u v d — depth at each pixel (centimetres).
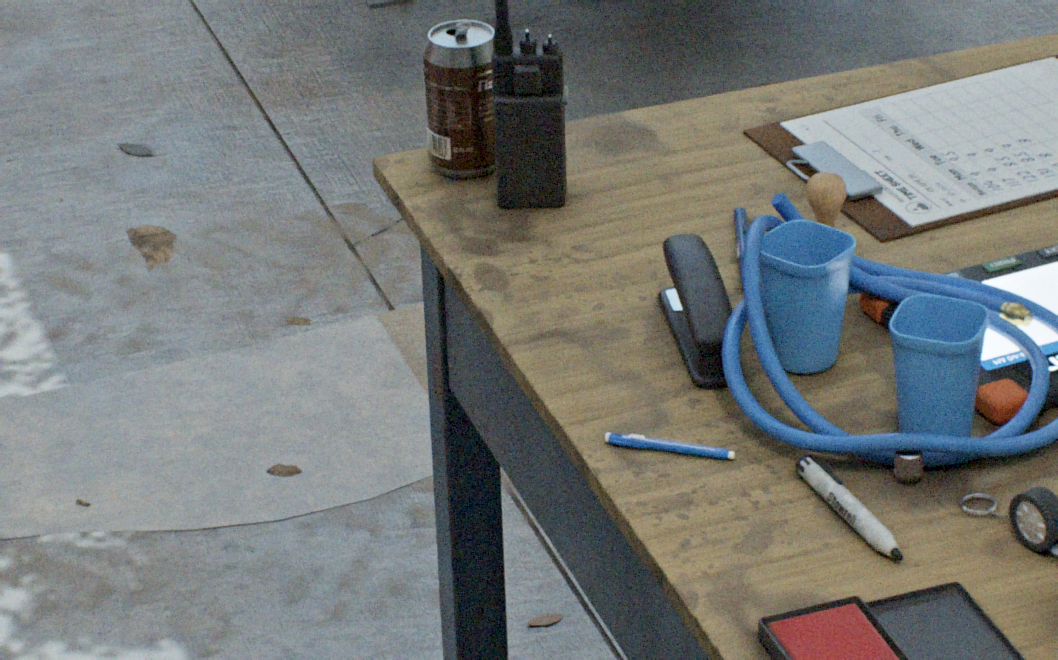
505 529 368.9
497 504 272.7
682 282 230.7
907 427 217.7
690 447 219.2
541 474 242.3
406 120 468.5
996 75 272.2
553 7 504.0
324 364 404.5
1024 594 203.1
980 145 260.2
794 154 259.1
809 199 240.9
